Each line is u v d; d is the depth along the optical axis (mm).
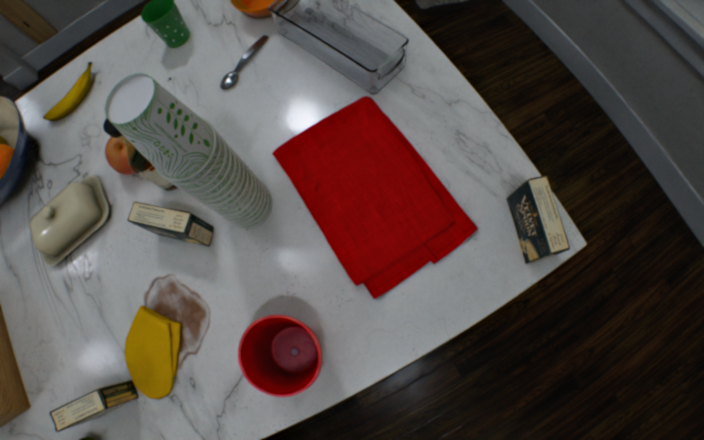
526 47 1689
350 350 532
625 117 1451
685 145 1228
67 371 558
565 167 1503
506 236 555
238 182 468
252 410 519
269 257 582
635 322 1291
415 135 615
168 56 722
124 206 633
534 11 1621
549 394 1261
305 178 597
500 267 544
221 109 667
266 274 575
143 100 292
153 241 609
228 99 671
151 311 564
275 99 660
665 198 1414
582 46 1486
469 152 598
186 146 346
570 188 1475
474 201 575
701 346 1228
